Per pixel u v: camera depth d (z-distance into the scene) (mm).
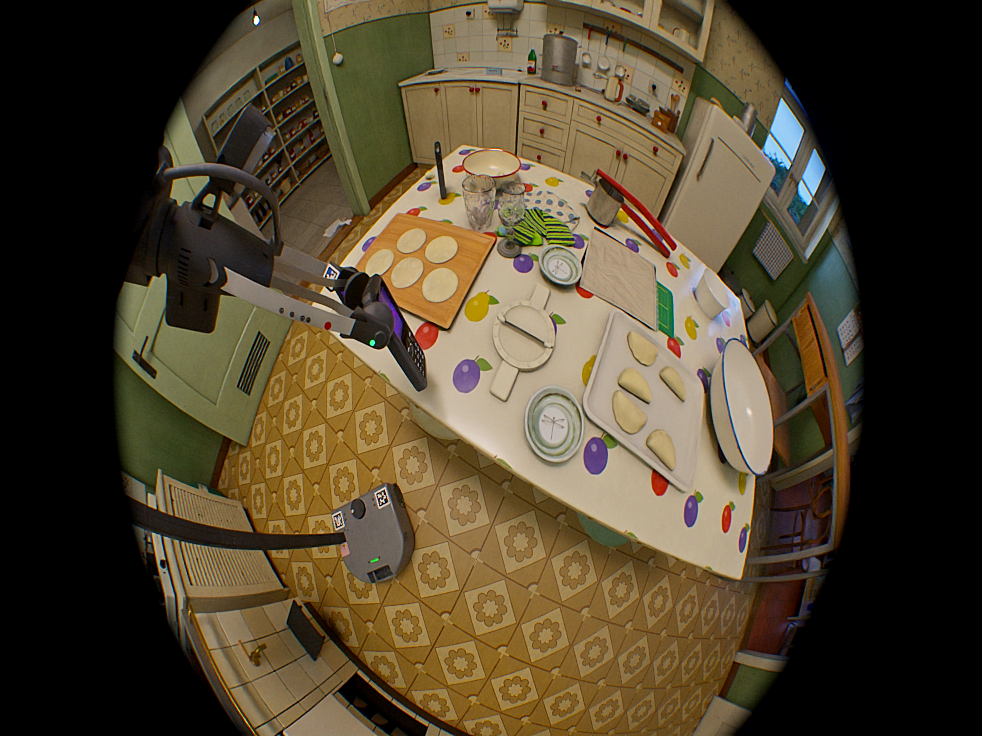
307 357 1278
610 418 352
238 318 879
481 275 462
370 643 711
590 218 545
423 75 1390
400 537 797
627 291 444
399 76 1275
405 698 594
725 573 218
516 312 421
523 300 422
